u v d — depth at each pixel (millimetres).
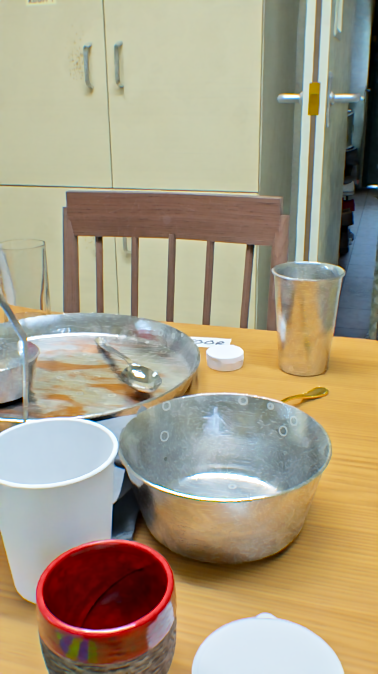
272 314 1067
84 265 1876
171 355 759
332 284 663
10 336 799
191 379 667
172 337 770
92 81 1688
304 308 668
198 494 498
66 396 660
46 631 307
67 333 825
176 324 863
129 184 1754
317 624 376
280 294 681
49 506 357
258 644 361
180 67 1613
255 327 1806
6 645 365
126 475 458
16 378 632
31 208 1862
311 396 644
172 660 354
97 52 1659
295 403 642
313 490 419
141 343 796
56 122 1754
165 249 1788
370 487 505
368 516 471
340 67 1581
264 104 1635
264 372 713
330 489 504
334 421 606
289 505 401
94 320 825
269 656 354
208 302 1108
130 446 466
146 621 302
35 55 1707
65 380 697
